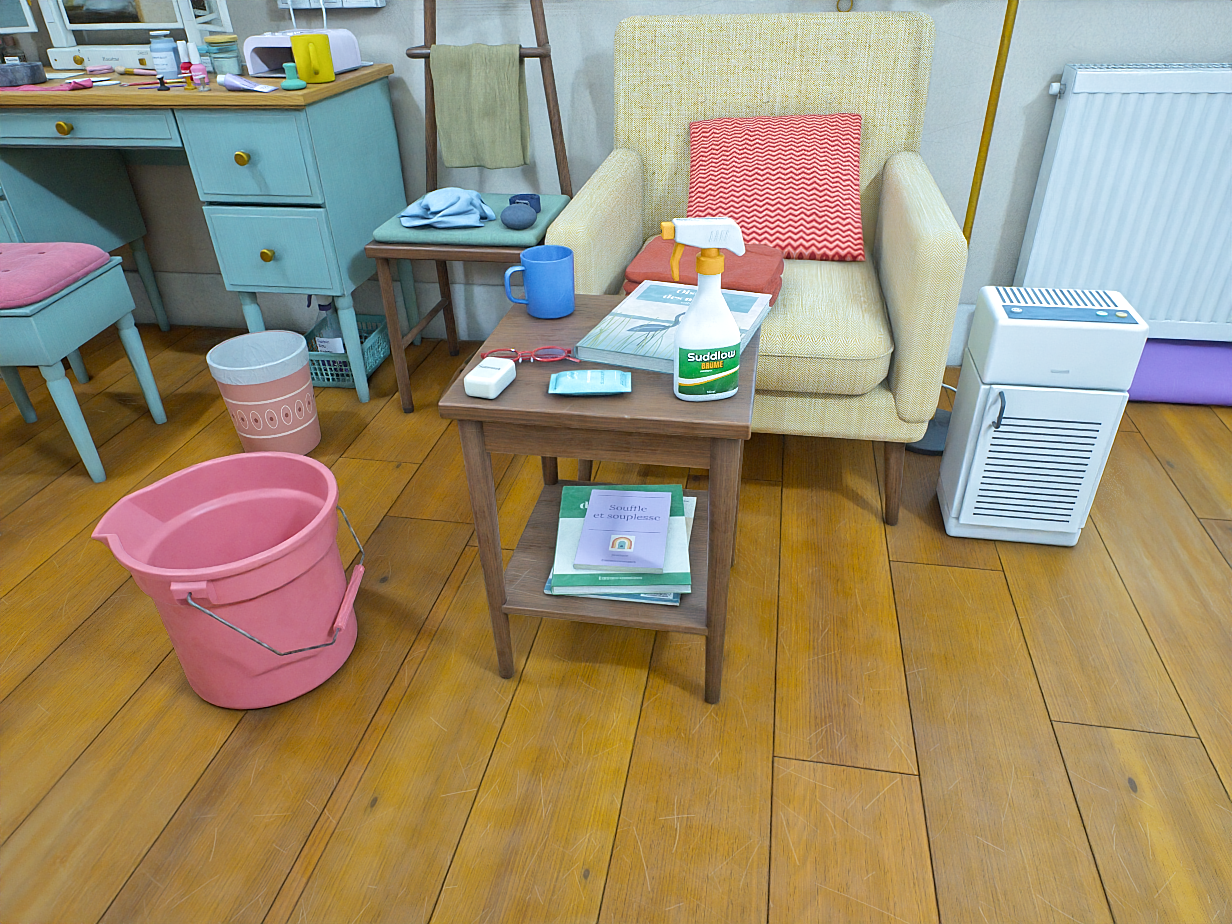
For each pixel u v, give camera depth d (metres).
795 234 1.696
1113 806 1.132
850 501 1.750
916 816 1.128
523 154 2.023
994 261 2.126
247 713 1.313
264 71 1.981
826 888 1.047
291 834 1.132
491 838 1.118
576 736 1.257
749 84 1.836
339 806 1.167
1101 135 1.825
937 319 1.396
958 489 1.574
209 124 1.822
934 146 2.009
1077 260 1.975
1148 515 1.680
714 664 1.250
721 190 1.750
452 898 1.050
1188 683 1.309
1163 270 1.947
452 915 1.032
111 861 1.106
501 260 1.847
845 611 1.469
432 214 1.887
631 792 1.172
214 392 2.264
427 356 2.424
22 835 1.142
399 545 1.667
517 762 1.220
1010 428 1.475
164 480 1.334
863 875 1.060
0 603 1.553
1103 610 1.453
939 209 1.454
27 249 1.831
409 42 2.104
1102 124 1.816
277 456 1.392
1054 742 1.223
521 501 1.785
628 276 1.525
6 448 2.040
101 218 2.330
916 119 1.808
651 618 1.238
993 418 1.471
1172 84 1.748
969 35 1.874
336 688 1.352
